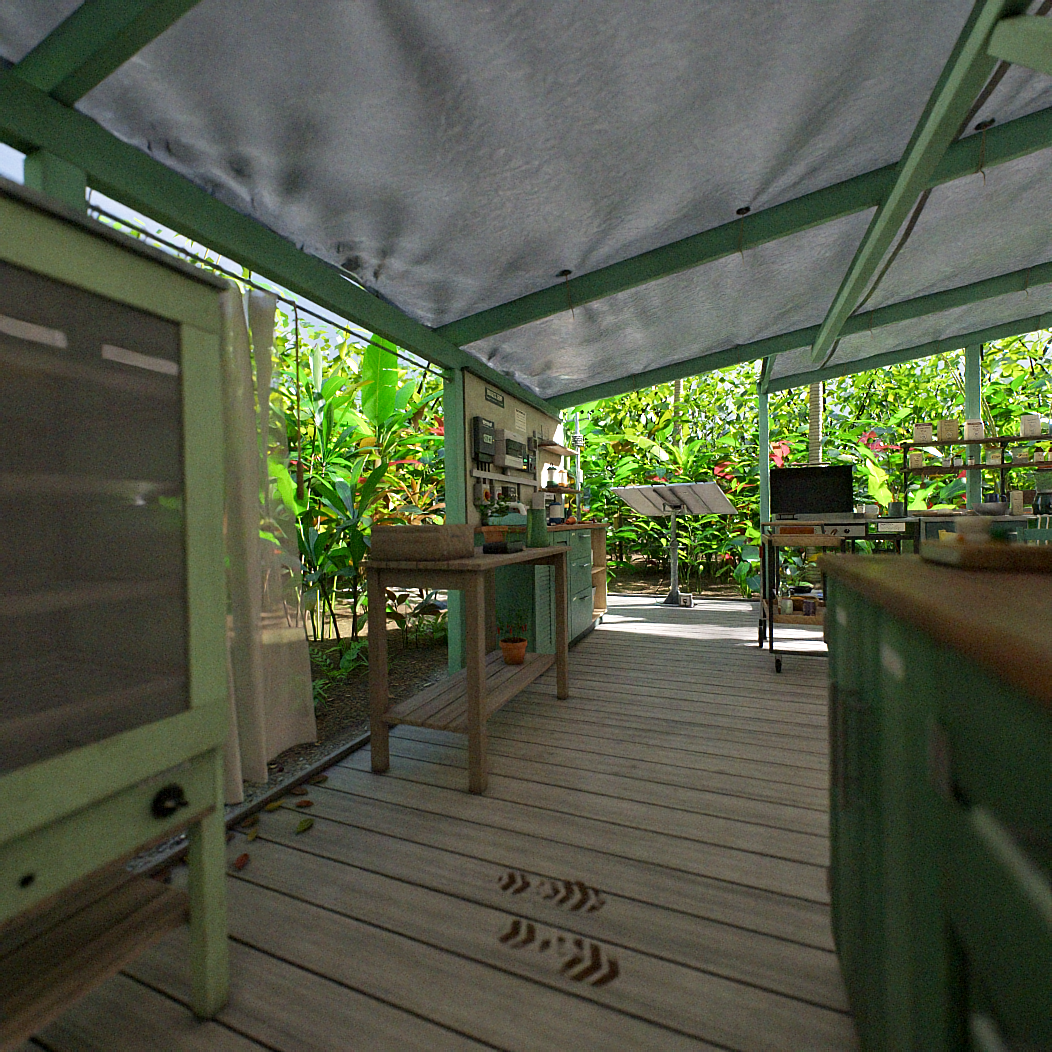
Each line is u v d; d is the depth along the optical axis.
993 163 2.051
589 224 2.182
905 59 1.587
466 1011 0.970
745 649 3.556
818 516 5.154
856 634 0.800
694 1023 0.939
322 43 1.309
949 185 2.321
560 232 2.226
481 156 1.709
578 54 1.411
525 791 1.751
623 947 1.113
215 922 0.973
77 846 0.771
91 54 1.141
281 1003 0.993
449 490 2.981
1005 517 4.242
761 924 1.163
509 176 1.814
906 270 3.054
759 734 2.172
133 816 0.843
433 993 1.009
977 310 4.010
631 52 1.424
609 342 3.530
